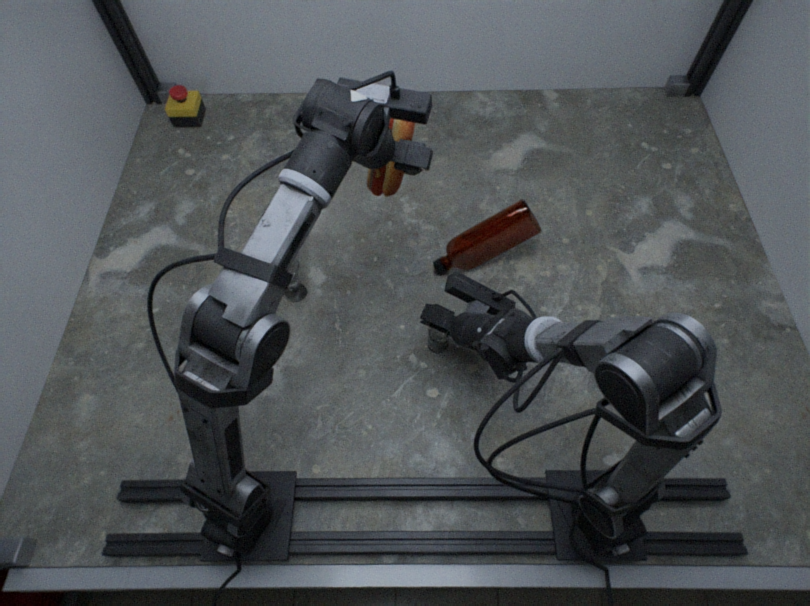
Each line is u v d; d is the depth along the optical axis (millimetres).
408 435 915
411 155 692
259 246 537
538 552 793
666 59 1289
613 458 890
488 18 1200
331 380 968
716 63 1255
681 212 1151
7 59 897
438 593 1581
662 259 1090
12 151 903
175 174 1231
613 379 488
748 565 810
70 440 921
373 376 971
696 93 1326
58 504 868
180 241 1134
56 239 1009
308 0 1166
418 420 928
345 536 807
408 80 1335
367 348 999
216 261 532
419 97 671
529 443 904
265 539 798
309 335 1015
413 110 667
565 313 1030
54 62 1012
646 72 1319
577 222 1142
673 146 1250
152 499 843
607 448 898
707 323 1015
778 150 1055
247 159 1252
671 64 1301
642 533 721
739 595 1569
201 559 790
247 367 527
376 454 899
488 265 1090
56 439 922
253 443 912
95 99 1138
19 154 919
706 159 1227
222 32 1229
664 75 1327
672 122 1290
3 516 861
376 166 688
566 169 1220
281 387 963
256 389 552
